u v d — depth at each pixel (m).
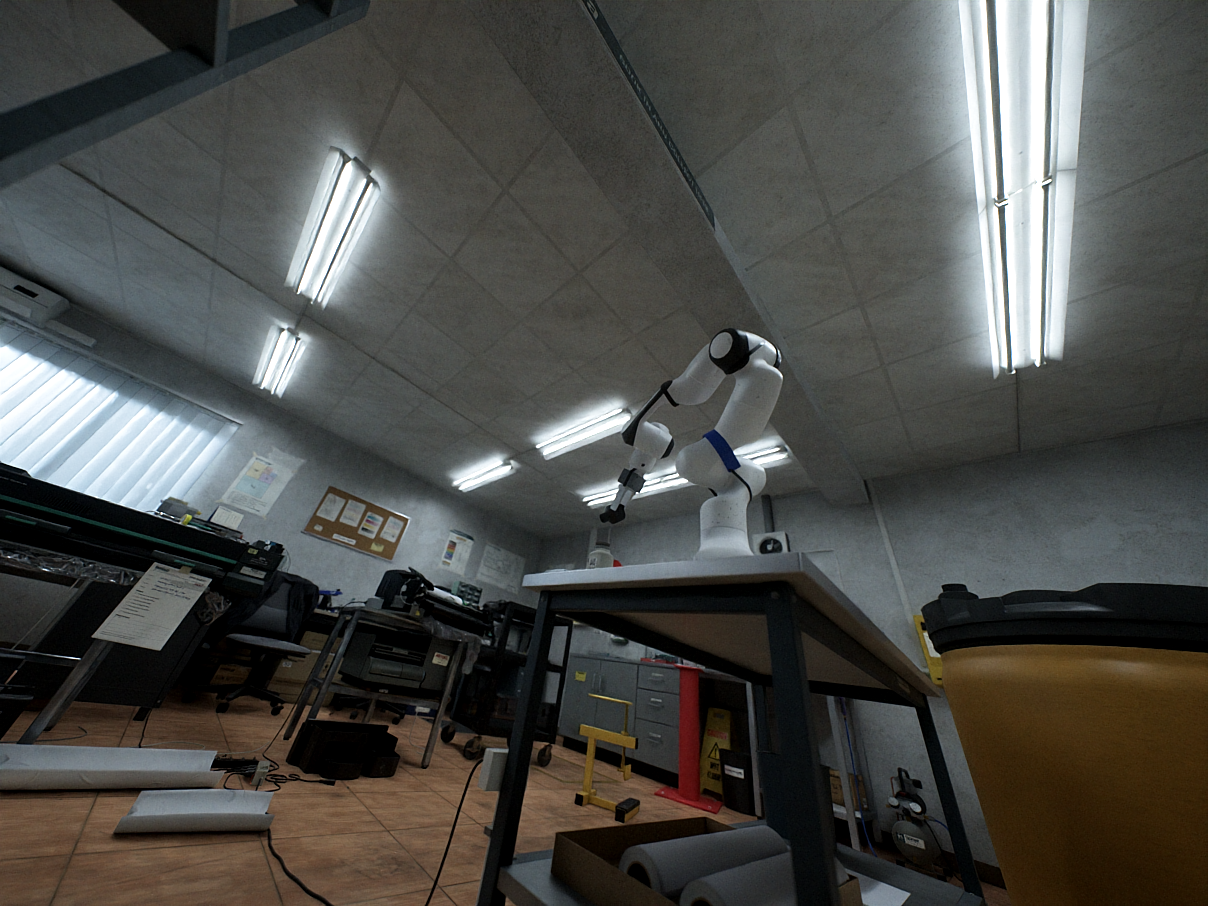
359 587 4.490
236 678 3.070
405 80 1.681
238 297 3.005
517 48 1.366
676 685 3.298
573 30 1.305
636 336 2.645
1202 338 2.009
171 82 0.530
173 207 2.425
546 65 1.391
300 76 1.736
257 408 4.245
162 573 1.565
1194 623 1.165
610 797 2.328
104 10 1.659
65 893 0.771
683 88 1.548
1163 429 2.506
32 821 0.974
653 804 2.372
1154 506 2.385
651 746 3.200
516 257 2.303
